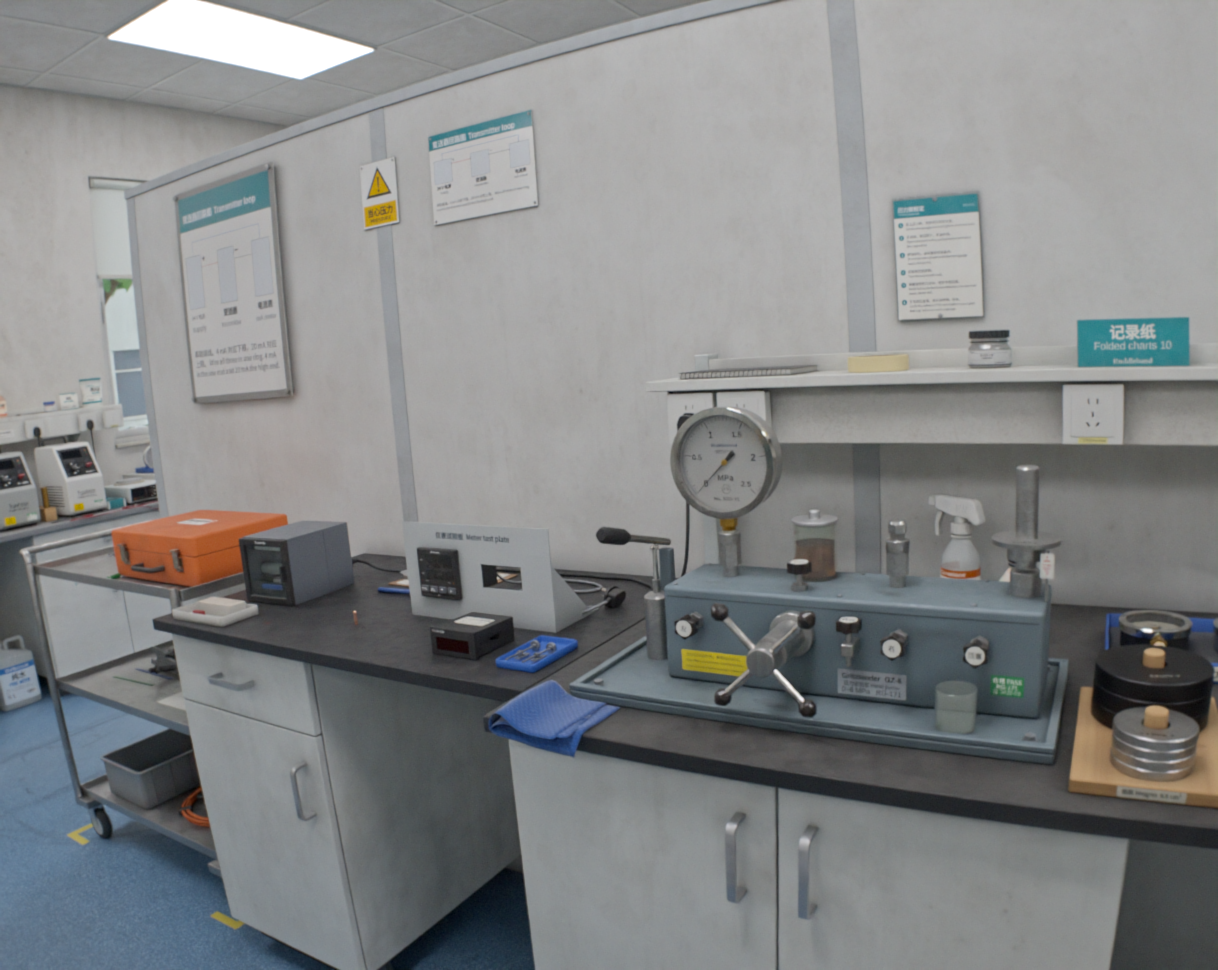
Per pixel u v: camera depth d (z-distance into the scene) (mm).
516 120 1865
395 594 1892
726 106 1631
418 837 1880
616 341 1849
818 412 1452
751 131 1616
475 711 2046
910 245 1504
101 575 2270
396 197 2073
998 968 928
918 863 959
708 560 1756
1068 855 868
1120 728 856
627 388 1856
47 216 4166
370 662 1456
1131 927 1503
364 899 1737
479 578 1624
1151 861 1468
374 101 2055
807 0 1510
